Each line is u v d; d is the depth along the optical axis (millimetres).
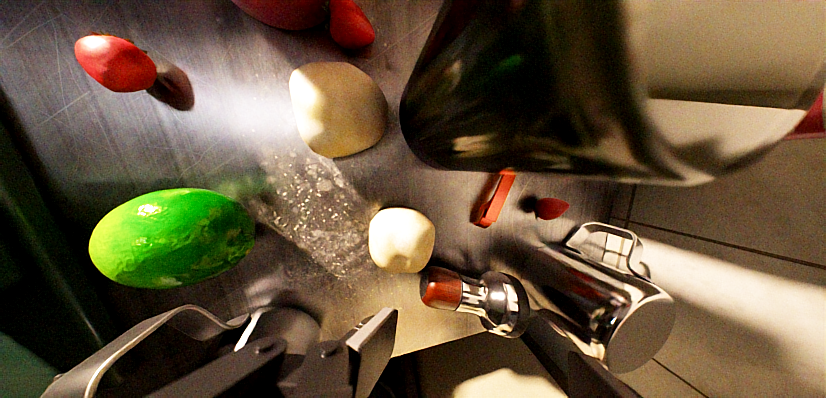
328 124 100
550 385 263
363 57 127
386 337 80
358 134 107
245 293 143
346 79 98
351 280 161
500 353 309
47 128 101
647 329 133
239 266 138
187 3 103
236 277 140
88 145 106
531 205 187
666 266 182
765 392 139
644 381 208
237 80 115
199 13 105
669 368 188
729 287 149
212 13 106
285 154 129
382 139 141
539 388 260
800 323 124
